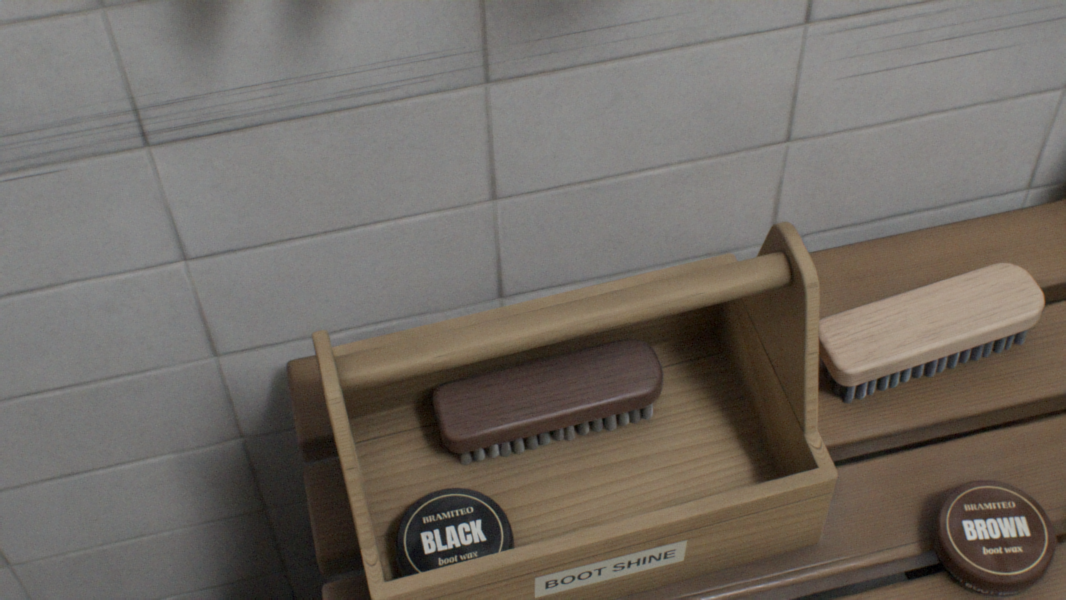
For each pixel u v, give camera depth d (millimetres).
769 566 960
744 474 992
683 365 1050
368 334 1104
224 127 910
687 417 1022
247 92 893
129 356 1056
